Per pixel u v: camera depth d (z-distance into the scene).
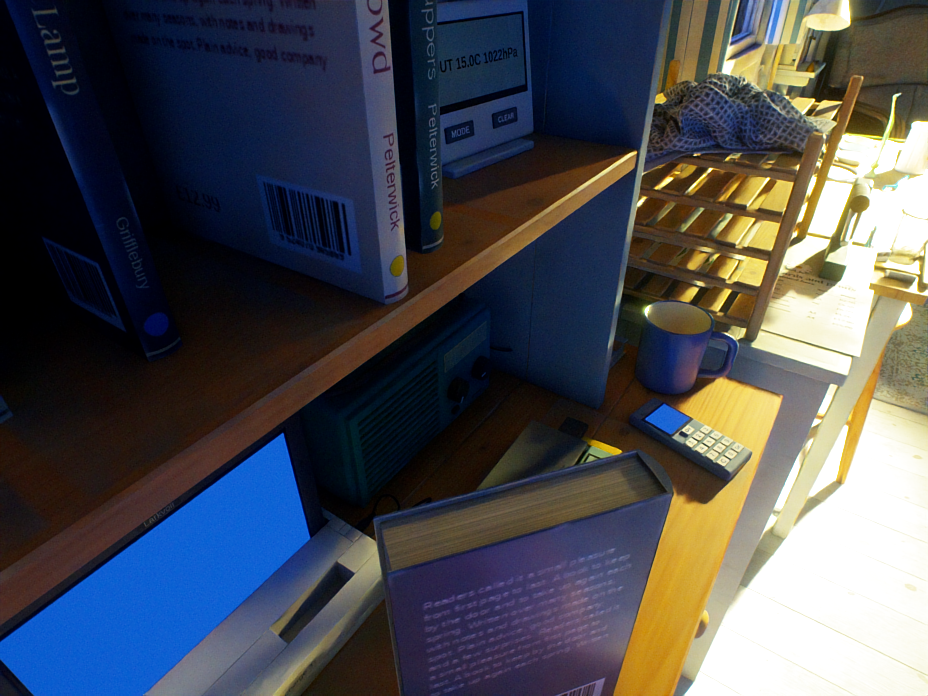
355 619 0.469
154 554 0.375
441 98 0.439
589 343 0.657
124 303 0.243
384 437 0.559
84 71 0.203
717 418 0.685
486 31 0.457
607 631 0.356
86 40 0.322
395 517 0.284
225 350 0.267
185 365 0.258
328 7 0.230
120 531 0.201
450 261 0.340
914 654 1.245
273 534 0.469
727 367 0.698
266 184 0.307
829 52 3.613
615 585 0.326
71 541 0.187
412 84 0.294
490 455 0.639
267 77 0.268
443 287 0.324
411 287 0.315
